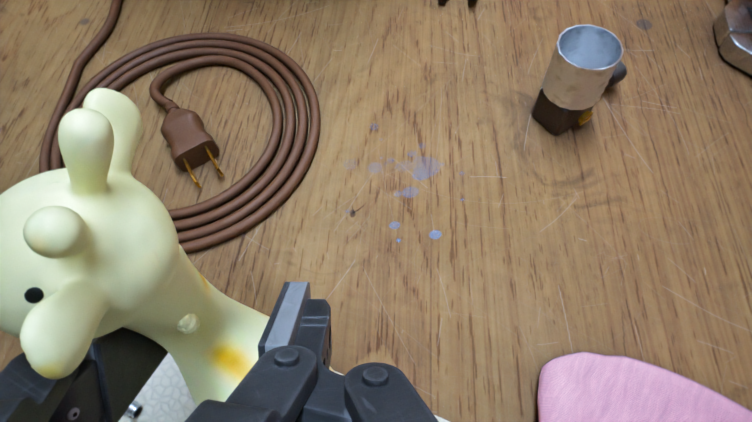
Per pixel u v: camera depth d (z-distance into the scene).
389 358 0.213
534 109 0.265
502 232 0.238
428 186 0.253
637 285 0.222
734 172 0.248
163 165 0.268
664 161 0.253
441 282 0.228
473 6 0.315
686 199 0.242
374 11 0.318
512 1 0.316
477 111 0.275
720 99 0.270
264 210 0.245
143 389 0.208
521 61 0.291
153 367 0.137
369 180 0.257
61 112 0.285
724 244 0.230
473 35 0.303
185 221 0.244
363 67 0.295
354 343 0.217
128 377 0.123
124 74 0.295
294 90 0.282
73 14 0.332
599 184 0.248
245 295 0.230
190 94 0.292
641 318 0.215
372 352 0.214
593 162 0.255
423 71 0.291
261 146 0.271
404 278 0.230
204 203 0.249
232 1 0.330
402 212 0.247
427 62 0.294
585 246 0.233
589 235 0.235
